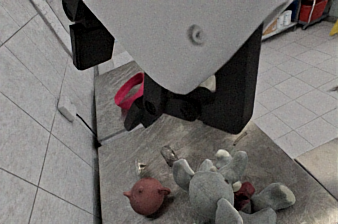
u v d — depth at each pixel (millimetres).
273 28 2741
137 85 1014
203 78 60
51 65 829
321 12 2688
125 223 513
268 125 1812
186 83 62
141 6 53
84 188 638
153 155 653
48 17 1062
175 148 648
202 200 332
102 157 712
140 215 517
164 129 726
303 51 2462
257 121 1882
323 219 404
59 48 1024
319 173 560
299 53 2456
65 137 670
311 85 2015
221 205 301
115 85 1083
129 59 1665
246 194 376
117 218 529
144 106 101
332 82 1965
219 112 76
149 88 89
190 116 87
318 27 2758
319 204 424
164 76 66
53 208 466
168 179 572
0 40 569
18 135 464
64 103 718
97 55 139
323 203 423
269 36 2748
